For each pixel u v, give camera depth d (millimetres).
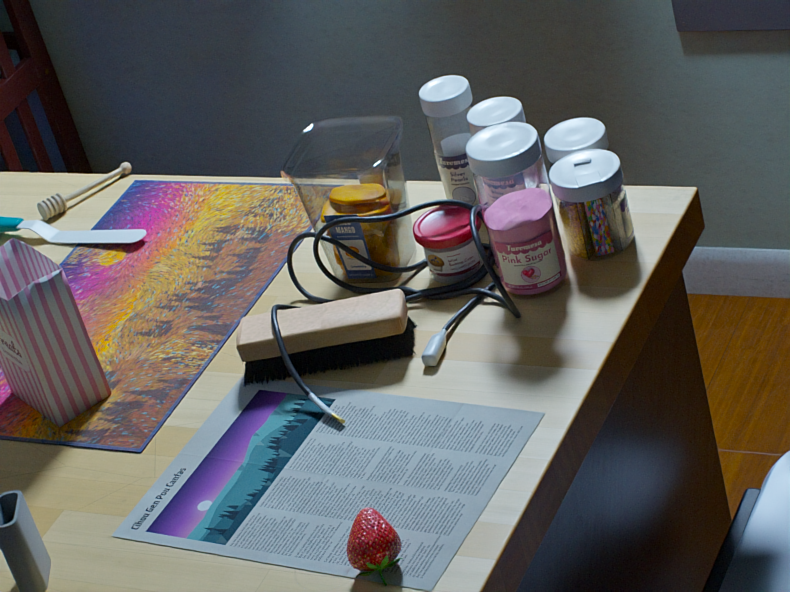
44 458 1764
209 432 1735
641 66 3157
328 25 3360
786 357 3159
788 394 3084
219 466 1692
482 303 1798
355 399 1724
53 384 1780
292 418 1723
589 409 1660
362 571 1538
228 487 1665
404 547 1549
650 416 1857
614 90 3204
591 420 1665
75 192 2130
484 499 1573
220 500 1653
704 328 3273
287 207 2018
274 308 1777
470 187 1888
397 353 1755
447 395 1698
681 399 1928
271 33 3419
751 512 1940
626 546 1817
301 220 1991
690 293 3362
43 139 3790
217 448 1713
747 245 3275
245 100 3530
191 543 1616
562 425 1627
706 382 3156
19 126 3795
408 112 3399
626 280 1774
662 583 1903
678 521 1935
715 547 2036
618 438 1788
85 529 1666
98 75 3637
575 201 1776
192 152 3654
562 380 1677
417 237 1819
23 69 3573
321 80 3435
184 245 2005
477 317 1782
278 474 1663
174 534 1631
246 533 1610
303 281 1900
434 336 1750
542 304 1774
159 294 1940
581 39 3173
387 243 1850
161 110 3625
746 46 3060
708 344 3235
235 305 1891
